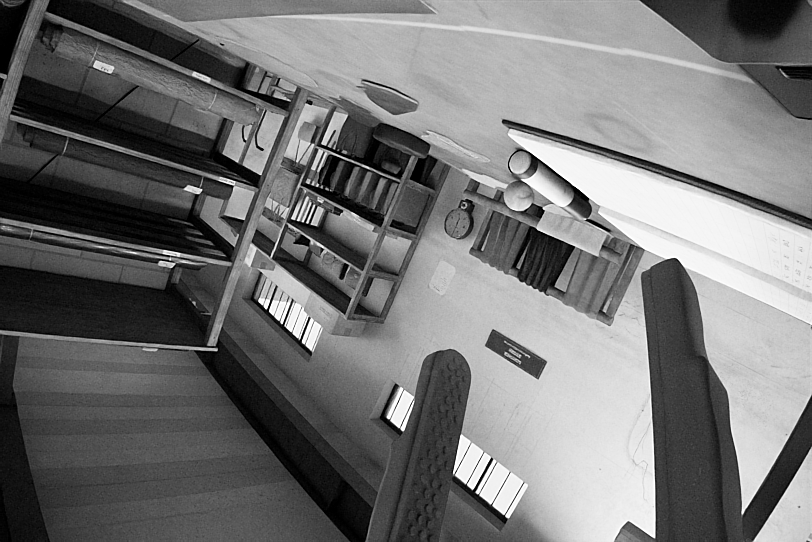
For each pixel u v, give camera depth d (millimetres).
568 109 224
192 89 1734
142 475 2626
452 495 3441
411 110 420
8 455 1856
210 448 3188
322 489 3208
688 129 172
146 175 1756
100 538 2058
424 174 3835
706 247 363
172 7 348
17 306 1673
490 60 205
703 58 116
